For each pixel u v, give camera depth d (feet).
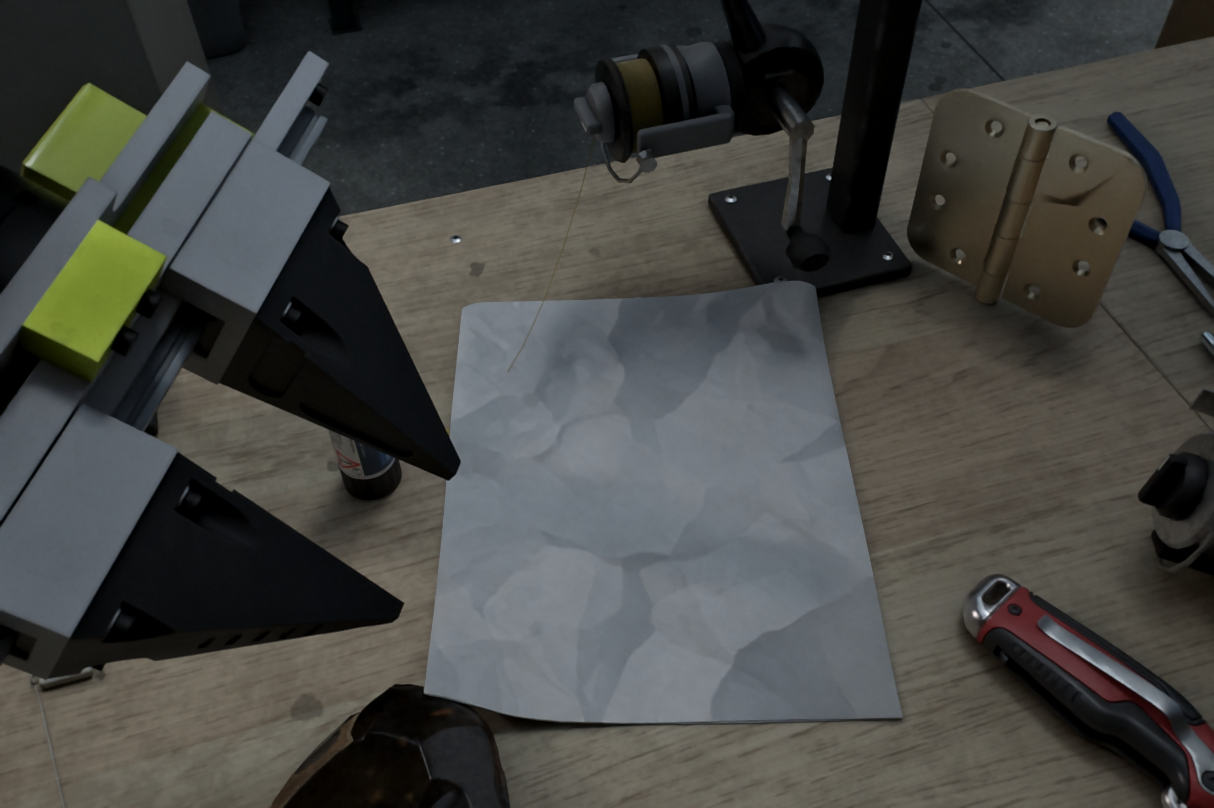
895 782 1.358
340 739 1.313
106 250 0.752
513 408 1.746
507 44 6.961
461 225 2.055
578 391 1.777
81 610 0.695
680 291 1.930
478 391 1.763
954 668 1.455
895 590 1.533
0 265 0.724
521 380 1.790
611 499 1.636
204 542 0.767
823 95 6.543
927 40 6.902
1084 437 1.704
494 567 1.563
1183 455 1.450
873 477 1.660
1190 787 1.286
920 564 1.560
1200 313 1.872
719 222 2.039
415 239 2.032
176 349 0.843
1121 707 1.344
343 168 6.164
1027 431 1.713
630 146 1.656
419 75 6.751
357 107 6.542
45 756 1.400
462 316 1.890
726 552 1.573
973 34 6.934
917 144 2.191
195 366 0.914
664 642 1.482
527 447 1.699
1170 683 1.439
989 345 1.833
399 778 1.274
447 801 1.271
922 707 1.421
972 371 1.796
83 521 0.715
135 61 4.866
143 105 5.021
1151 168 2.090
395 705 1.344
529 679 1.440
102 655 0.754
